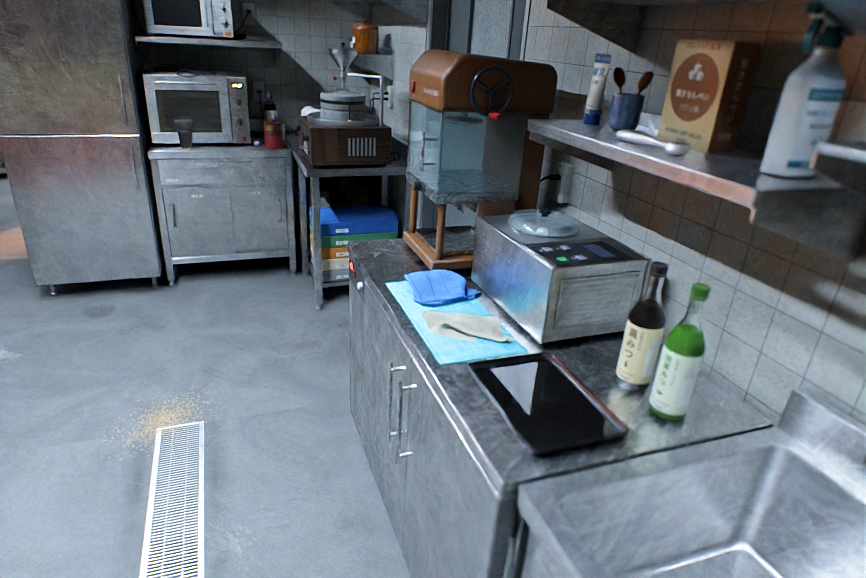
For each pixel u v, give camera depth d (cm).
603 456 101.0
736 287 122.4
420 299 153.2
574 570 79.5
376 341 168.0
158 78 302.2
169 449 213.3
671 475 100.0
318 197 296.1
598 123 139.2
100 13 268.2
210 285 345.1
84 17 266.8
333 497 195.4
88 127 285.6
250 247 350.9
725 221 123.5
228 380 255.3
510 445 102.3
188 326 297.9
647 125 141.4
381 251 187.8
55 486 193.0
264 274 364.7
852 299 99.8
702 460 101.5
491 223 153.9
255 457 211.2
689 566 111.4
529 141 165.9
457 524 116.0
